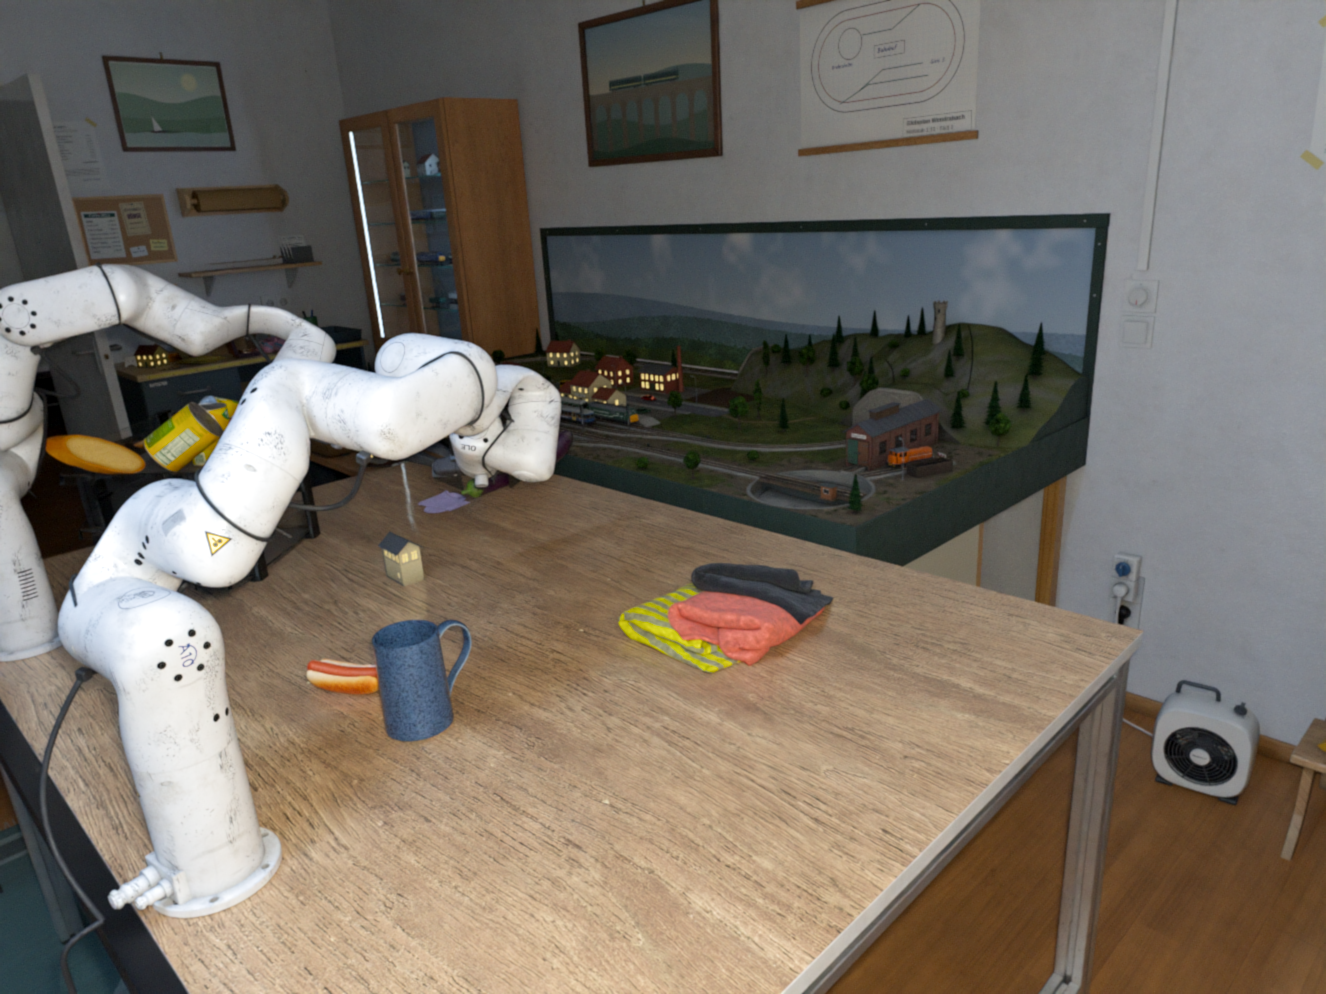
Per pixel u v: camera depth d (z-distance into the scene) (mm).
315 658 1387
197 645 832
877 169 2768
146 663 804
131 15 4220
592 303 3889
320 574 1709
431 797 1044
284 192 4741
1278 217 2078
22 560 1427
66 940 2001
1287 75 1998
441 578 1657
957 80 2517
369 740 1164
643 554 1711
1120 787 2313
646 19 3256
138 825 1026
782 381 2981
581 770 1077
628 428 2678
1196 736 2303
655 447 2467
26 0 3948
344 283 5160
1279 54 1998
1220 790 2223
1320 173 2002
